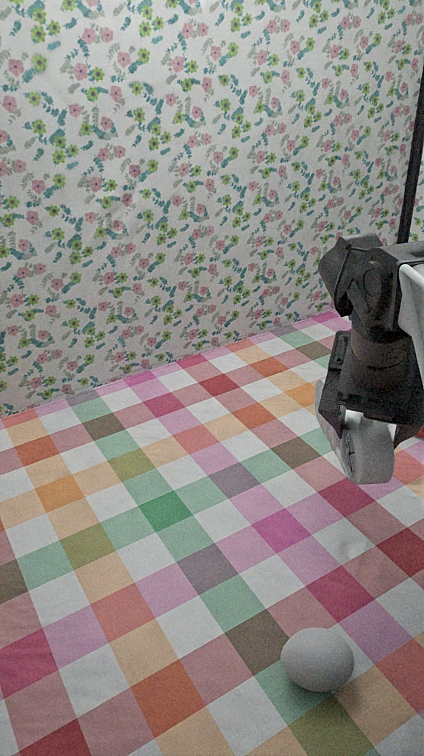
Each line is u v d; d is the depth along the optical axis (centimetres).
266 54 102.2
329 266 56.5
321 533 81.1
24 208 92.4
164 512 85.6
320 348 125.6
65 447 99.4
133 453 97.4
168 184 103.6
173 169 102.8
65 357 108.6
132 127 95.6
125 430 102.9
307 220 124.4
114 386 115.4
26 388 107.3
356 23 108.8
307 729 59.0
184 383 115.5
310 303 136.4
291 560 77.3
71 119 90.1
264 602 71.9
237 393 111.8
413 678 63.2
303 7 101.8
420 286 39.1
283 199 118.5
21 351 103.4
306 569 76.0
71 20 83.9
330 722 59.5
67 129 90.4
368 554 77.7
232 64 99.7
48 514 86.0
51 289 101.0
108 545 80.6
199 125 101.6
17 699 62.6
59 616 71.2
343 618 69.7
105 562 78.1
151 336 116.8
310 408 106.8
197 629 69.1
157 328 116.6
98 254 102.7
